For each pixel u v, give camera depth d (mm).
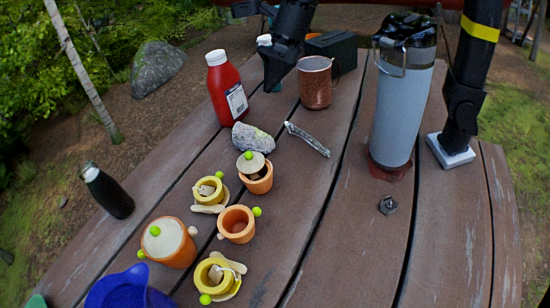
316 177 386
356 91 546
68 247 371
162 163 515
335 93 560
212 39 4014
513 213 366
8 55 1560
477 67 203
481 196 241
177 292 280
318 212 335
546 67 1174
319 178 383
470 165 290
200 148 524
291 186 386
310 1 290
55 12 1219
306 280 259
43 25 2098
